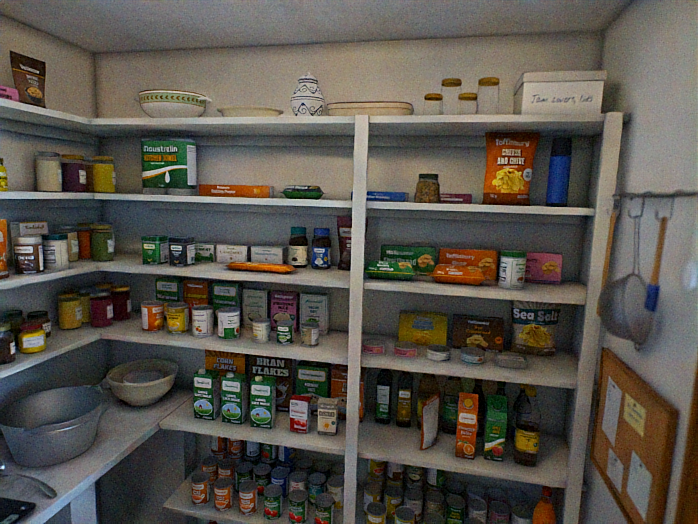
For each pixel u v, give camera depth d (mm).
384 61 1743
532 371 1518
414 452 1632
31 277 1476
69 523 1423
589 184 1638
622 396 1221
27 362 1480
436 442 1703
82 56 1938
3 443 1614
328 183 1854
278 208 1892
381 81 1756
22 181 1695
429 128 1547
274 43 1795
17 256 1494
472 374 1500
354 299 1531
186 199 1638
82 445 1555
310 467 1964
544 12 1430
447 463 1569
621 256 1314
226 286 1905
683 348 961
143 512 2150
